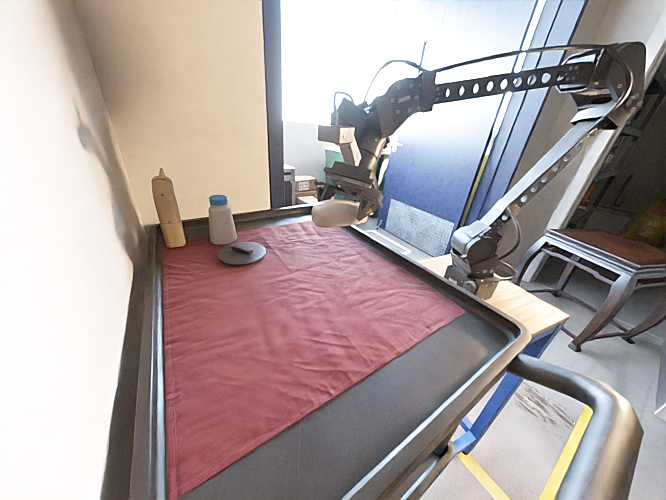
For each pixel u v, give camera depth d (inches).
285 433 8.90
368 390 10.58
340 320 14.22
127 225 17.39
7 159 6.09
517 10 58.02
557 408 43.48
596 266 95.83
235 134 25.15
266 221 27.41
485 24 64.21
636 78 16.22
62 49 12.03
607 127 18.63
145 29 18.66
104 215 12.73
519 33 58.42
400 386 10.85
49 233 7.21
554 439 38.93
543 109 61.29
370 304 15.71
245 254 19.53
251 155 26.92
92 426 7.18
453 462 35.26
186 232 23.43
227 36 21.50
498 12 61.32
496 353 12.89
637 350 57.38
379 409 9.90
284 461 8.17
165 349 11.67
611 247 53.05
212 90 22.54
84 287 8.66
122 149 20.84
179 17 19.39
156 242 20.30
